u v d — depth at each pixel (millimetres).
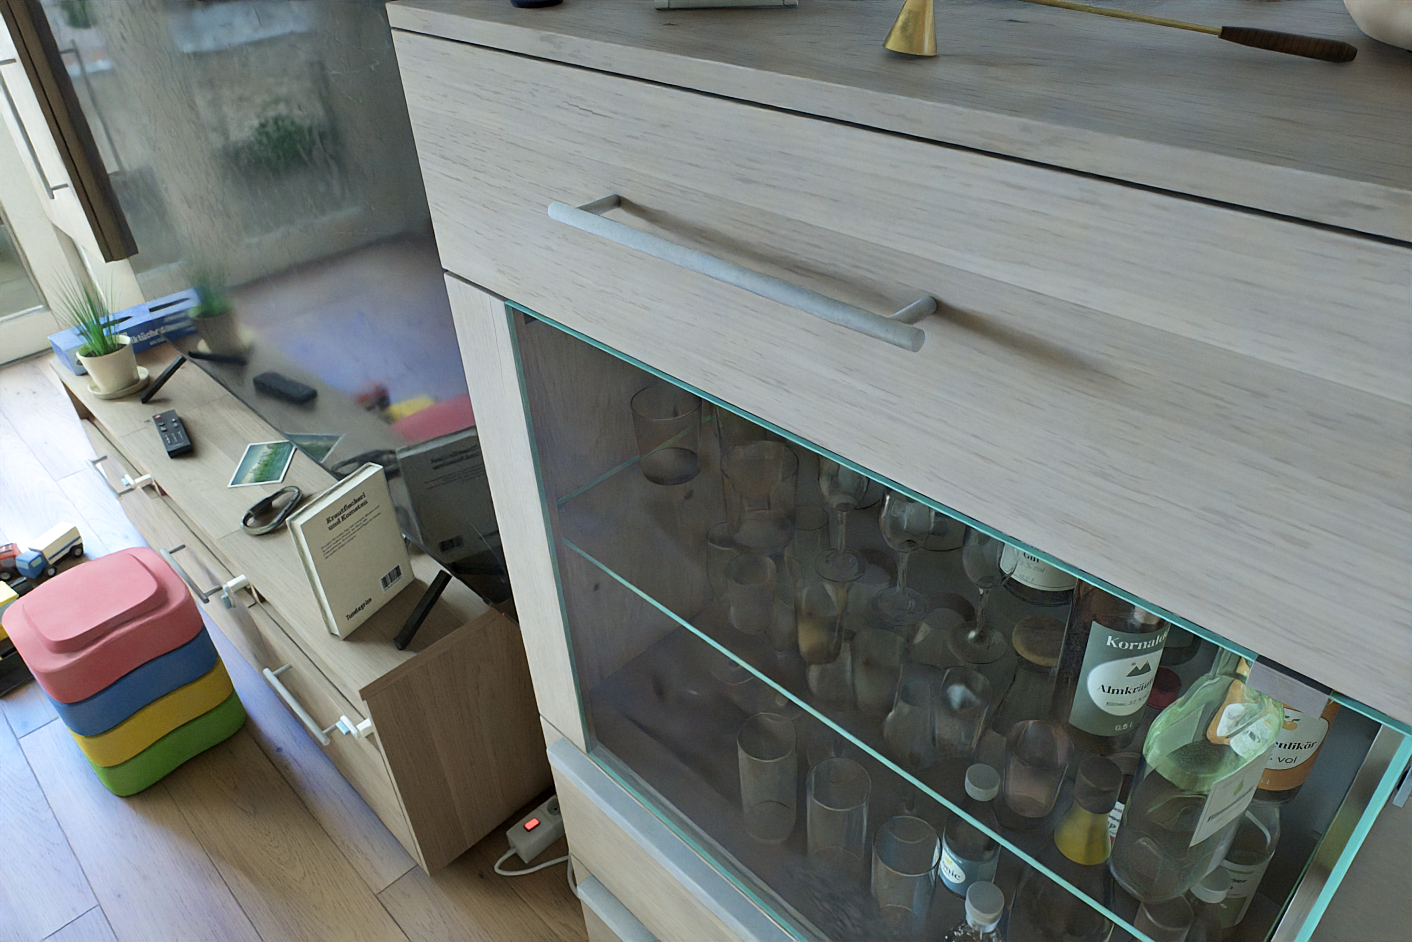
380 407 1420
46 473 2837
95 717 1765
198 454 1952
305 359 1571
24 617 1793
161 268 1980
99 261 3435
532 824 1735
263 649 1894
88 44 1679
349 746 1681
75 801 1877
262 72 1208
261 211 1422
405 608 1550
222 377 2007
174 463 1928
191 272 1832
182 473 1898
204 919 1664
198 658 1875
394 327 1257
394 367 1315
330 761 1932
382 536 1517
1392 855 912
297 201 1307
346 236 1241
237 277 1641
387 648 1478
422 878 1712
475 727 1618
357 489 1447
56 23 1764
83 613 1771
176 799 1872
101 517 2645
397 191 1086
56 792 1897
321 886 1707
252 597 1846
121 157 1837
